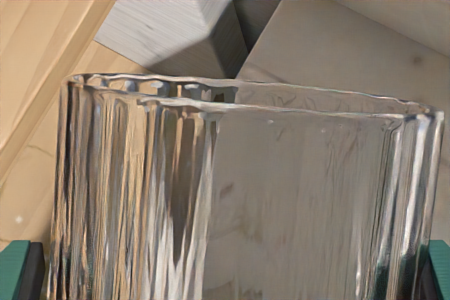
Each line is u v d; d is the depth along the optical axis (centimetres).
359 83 50.7
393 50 50.8
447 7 44.3
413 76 50.5
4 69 46.5
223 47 72.6
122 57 92.7
